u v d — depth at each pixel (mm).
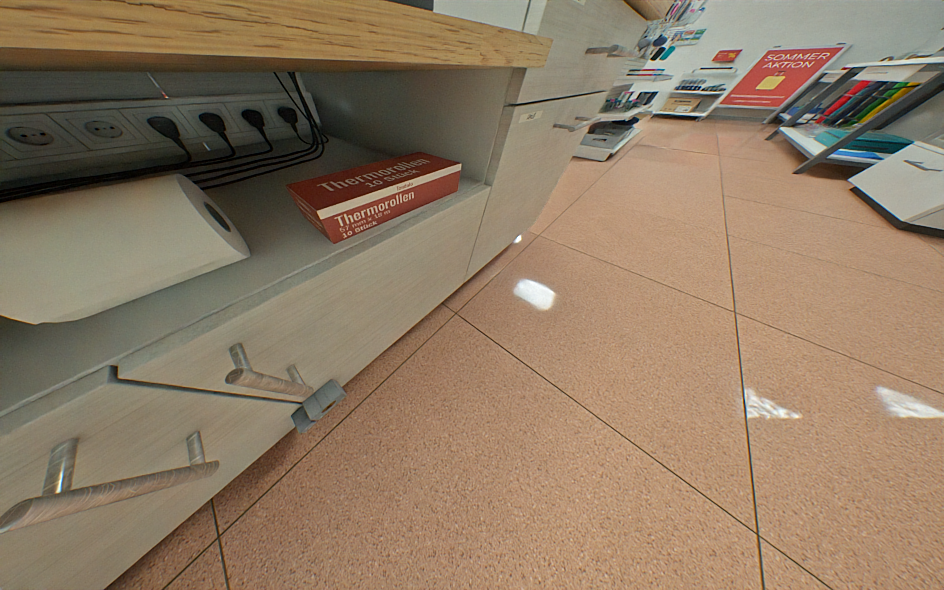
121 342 160
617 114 1669
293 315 226
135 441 181
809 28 2748
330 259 235
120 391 150
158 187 164
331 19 100
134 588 319
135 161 502
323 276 223
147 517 252
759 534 354
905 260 872
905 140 1535
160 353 156
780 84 3017
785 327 643
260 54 91
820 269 833
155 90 466
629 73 1698
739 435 452
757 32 2978
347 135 631
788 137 2057
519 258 889
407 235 290
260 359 230
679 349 593
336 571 329
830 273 817
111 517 212
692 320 663
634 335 625
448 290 599
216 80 516
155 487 166
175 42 76
